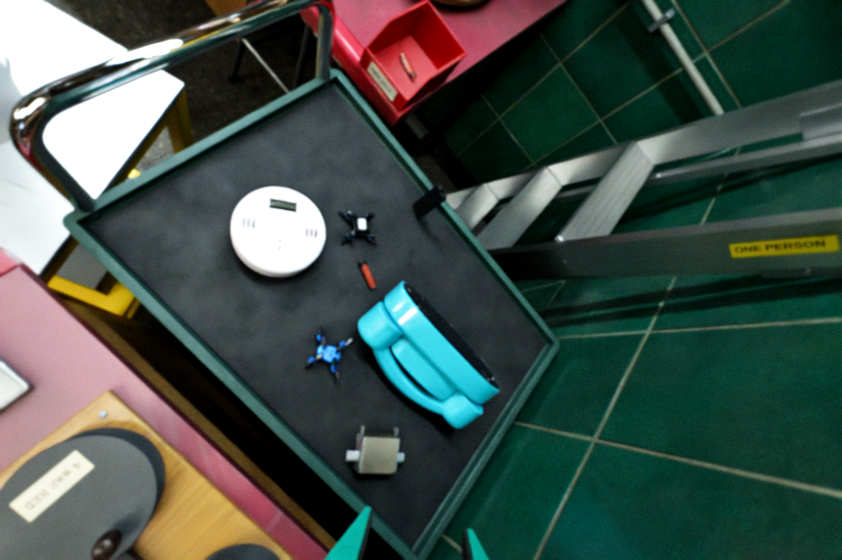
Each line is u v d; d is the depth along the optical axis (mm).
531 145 1279
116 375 350
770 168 680
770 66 791
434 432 547
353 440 496
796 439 333
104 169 537
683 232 482
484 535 479
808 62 754
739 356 432
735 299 501
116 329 543
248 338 465
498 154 1392
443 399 515
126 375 353
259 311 476
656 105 969
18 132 303
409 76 627
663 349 518
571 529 407
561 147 1213
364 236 554
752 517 311
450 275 611
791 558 277
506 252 711
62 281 894
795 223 397
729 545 307
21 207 489
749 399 387
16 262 340
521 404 605
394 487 507
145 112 574
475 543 183
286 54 1422
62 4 1134
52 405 327
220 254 469
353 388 509
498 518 485
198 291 451
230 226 480
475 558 171
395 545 479
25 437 316
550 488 467
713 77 862
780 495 310
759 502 315
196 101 1248
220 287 462
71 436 311
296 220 479
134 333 653
